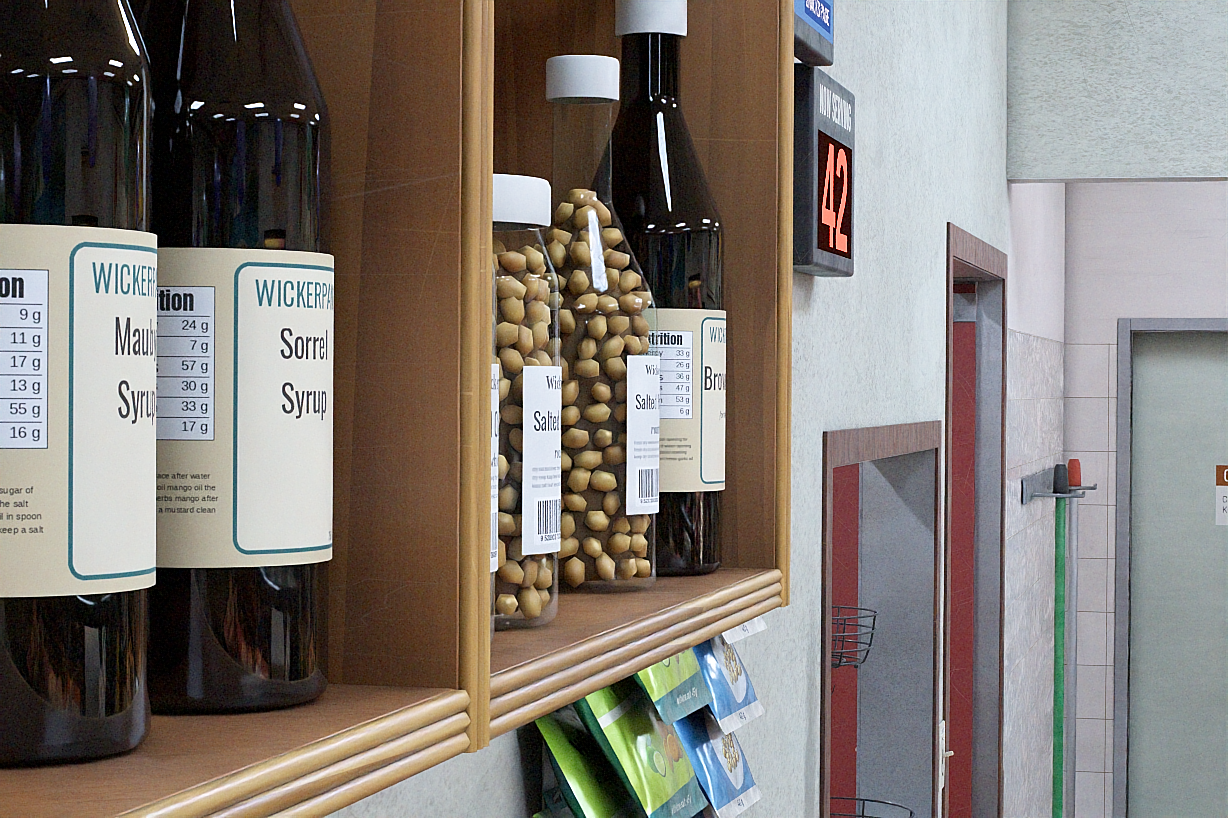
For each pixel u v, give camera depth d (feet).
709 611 3.518
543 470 3.002
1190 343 23.410
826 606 10.114
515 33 4.145
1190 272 23.149
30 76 1.880
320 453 2.275
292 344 2.235
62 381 1.892
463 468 2.420
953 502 17.379
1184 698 23.448
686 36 4.074
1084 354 23.393
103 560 1.919
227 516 2.200
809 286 9.770
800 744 9.668
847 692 17.540
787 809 9.406
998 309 17.457
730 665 6.810
